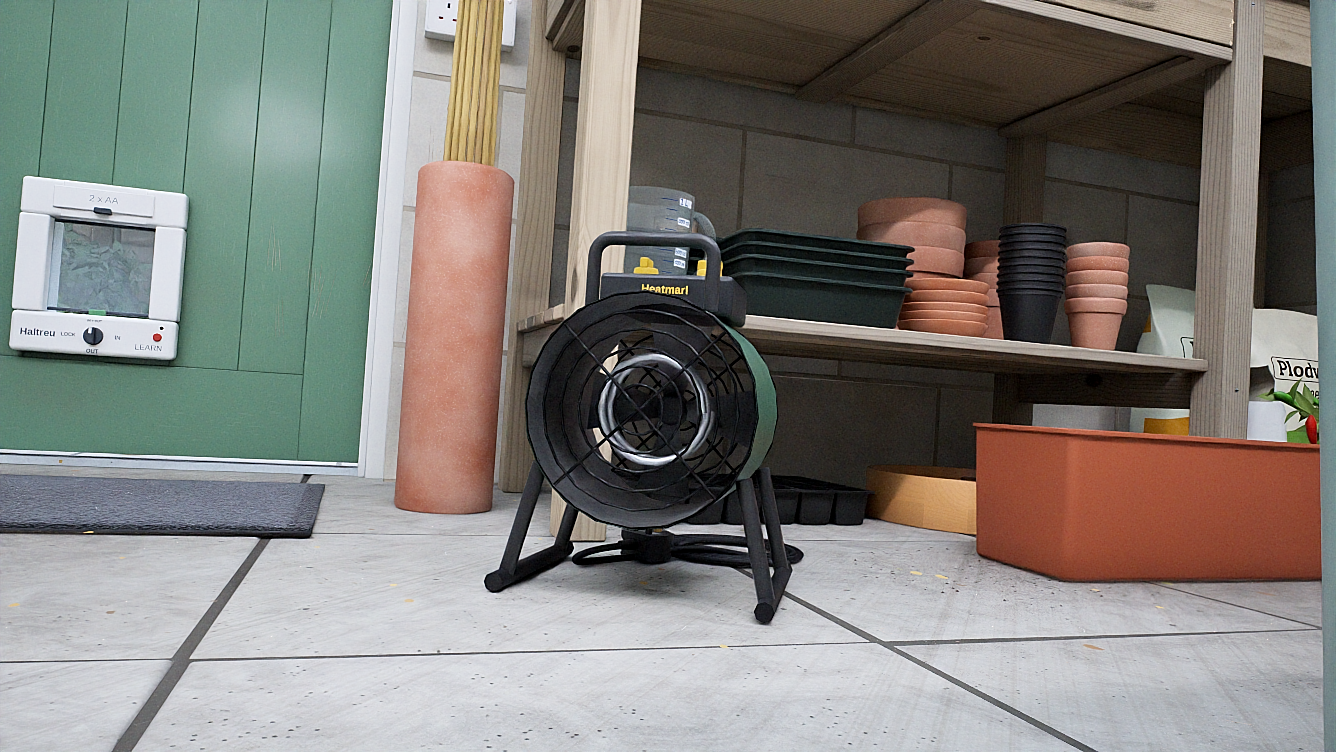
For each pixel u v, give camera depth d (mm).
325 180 1540
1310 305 1879
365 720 439
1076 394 1592
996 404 1769
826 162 1728
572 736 436
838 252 1141
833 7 1278
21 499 991
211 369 1485
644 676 537
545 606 699
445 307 1157
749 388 1676
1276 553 1033
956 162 1819
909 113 1704
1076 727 500
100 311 1421
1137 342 1958
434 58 1505
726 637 644
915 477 1337
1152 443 971
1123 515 962
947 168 1812
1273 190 1976
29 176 1389
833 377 1730
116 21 1451
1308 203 1897
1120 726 505
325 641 567
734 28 1373
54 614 589
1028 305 1291
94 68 1441
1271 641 731
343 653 549
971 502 1289
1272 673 634
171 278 1446
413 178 1493
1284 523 1035
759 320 1103
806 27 1352
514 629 627
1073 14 1227
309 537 934
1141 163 1966
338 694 473
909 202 1447
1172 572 986
